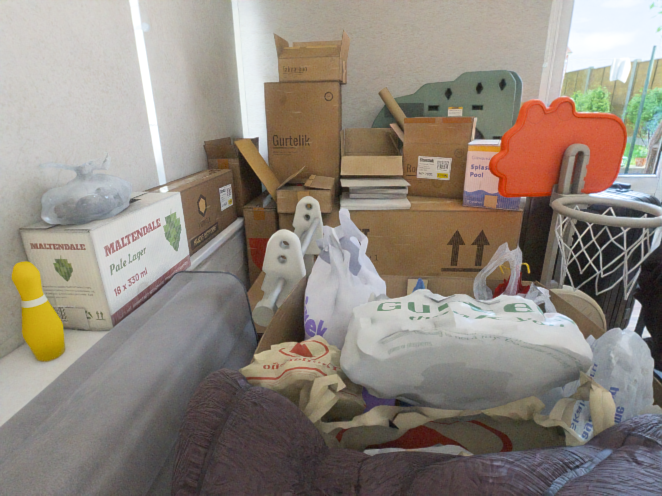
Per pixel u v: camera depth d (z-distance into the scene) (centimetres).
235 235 164.2
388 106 180.8
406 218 153.9
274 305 81.8
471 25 186.7
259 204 165.4
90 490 45.4
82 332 79.4
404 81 198.3
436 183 171.3
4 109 70.6
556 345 41.3
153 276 94.0
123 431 53.0
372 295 51.6
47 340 68.2
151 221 93.1
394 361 44.9
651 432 37.2
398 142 198.6
